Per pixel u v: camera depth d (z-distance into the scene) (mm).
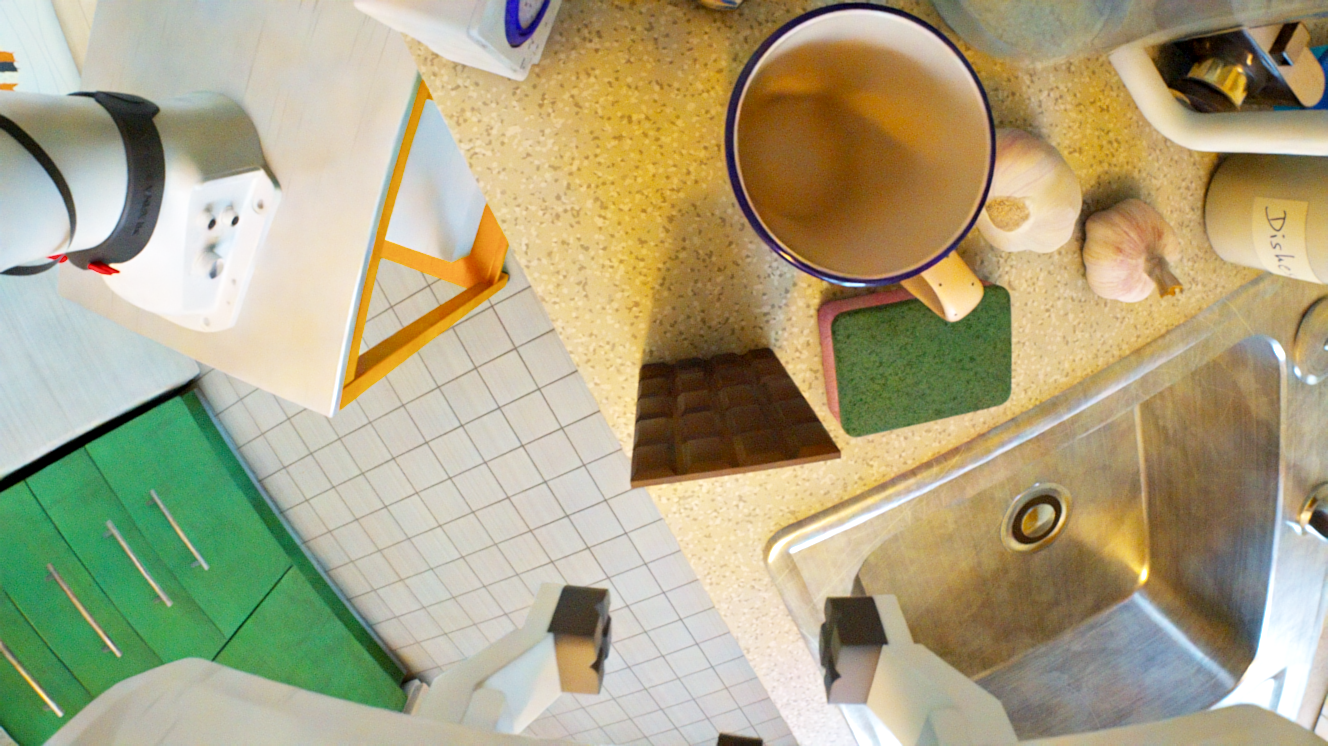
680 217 282
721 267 290
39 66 915
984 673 597
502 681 95
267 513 1329
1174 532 497
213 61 409
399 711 1339
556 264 289
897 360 270
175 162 346
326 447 1308
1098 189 275
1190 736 60
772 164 268
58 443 790
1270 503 351
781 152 266
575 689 110
